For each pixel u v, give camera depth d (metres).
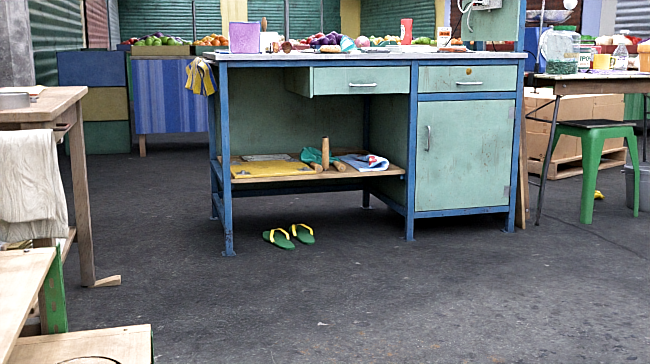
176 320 1.995
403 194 2.847
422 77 2.648
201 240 2.800
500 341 1.855
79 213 2.199
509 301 2.141
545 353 1.784
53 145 1.359
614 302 2.133
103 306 2.101
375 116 3.151
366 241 2.785
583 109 4.152
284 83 3.023
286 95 3.142
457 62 2.673
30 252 1.236
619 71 3.017
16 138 1.302
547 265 2.486
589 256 2.590
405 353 1.784
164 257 2.579
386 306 2.101
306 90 2.596
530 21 3.158
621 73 2.993
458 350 1.801
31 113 1.373
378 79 2.601
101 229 2.964
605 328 1.939
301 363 1.728
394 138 2.916
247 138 3.136
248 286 2.273
